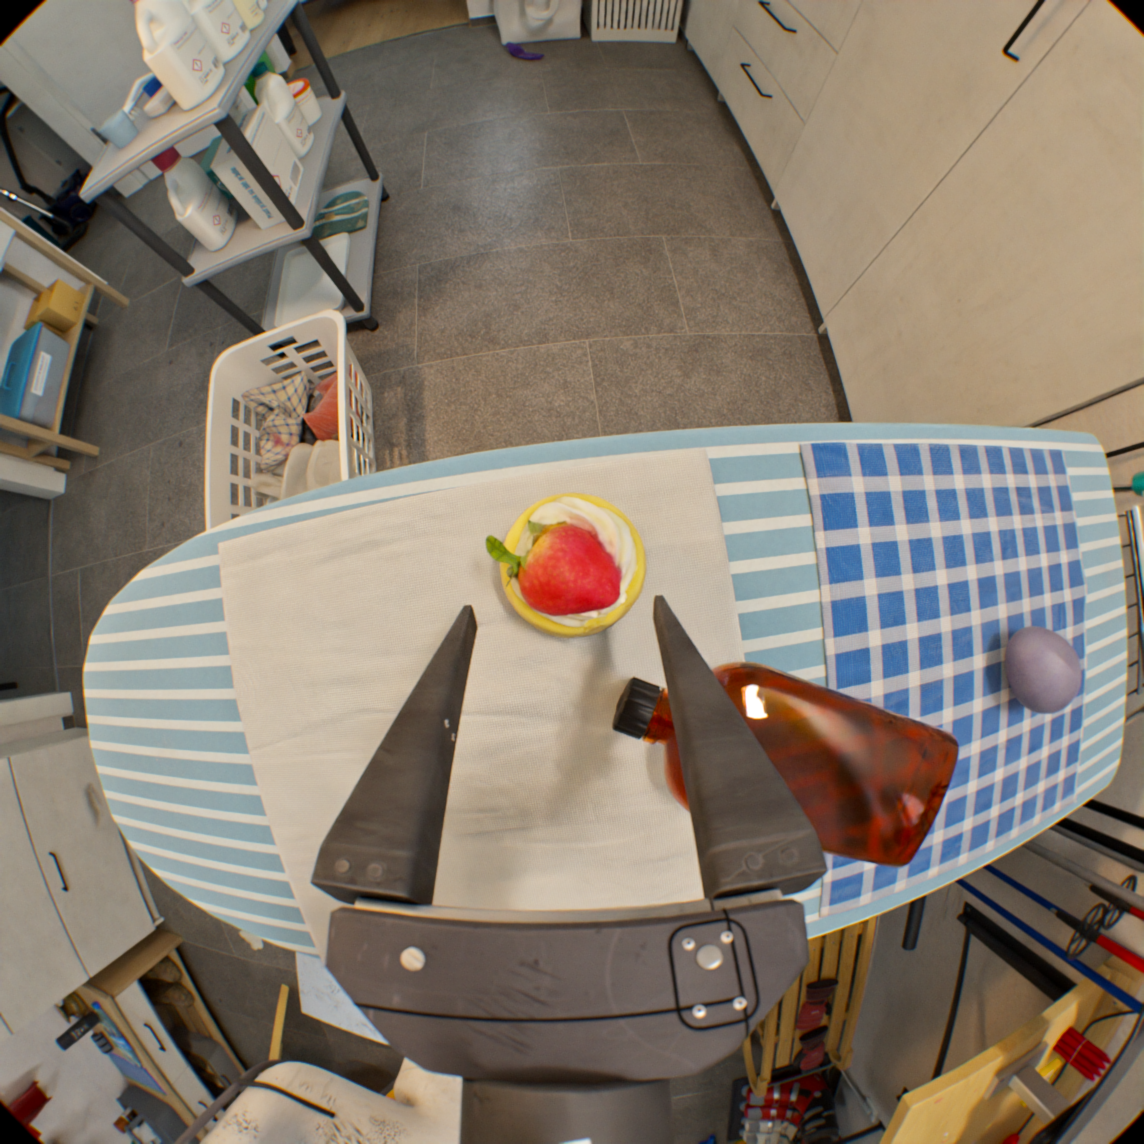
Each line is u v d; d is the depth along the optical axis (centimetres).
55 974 49.6
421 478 27.4
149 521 113.4
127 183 116.5
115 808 26.0
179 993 92.2
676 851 26.0
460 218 118.2
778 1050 81.8
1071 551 26.6
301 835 26.0
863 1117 73.0
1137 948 22.2
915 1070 61.5
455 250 117.4
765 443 27.5
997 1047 25.0
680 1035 6.5
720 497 27.3
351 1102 15.8
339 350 87.8
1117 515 28.3
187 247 119.9
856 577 26.7
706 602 26.8
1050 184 30.7
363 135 121.8
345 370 88.4
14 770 66.0
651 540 27.1
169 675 26.7
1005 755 25.9
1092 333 35.0
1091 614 26.7
